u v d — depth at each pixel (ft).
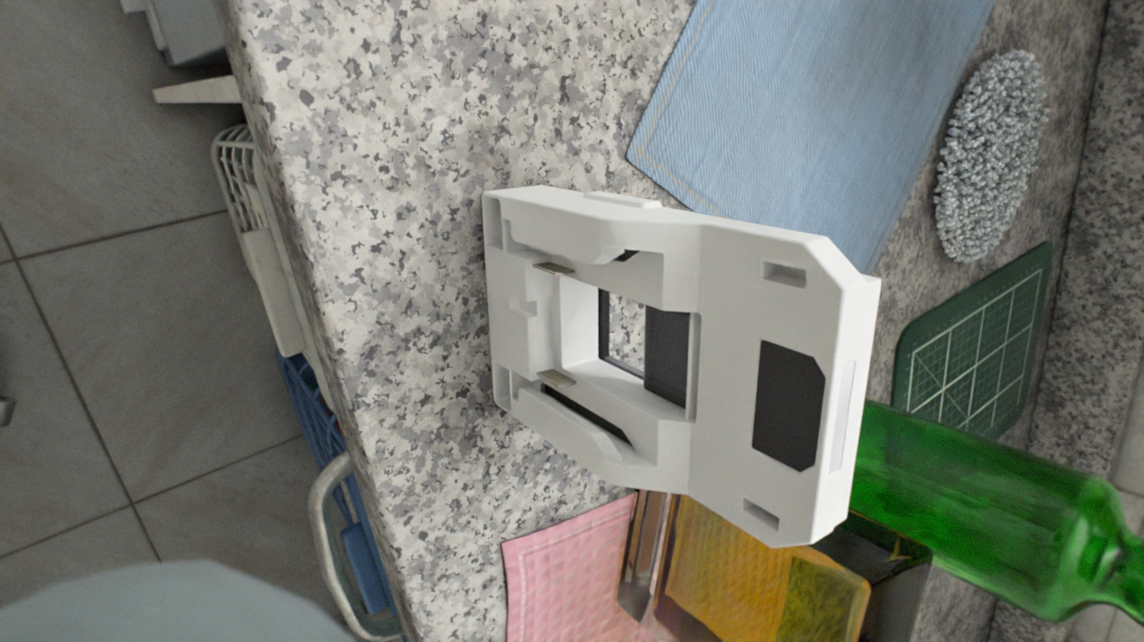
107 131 2.863
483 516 0.863
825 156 1.083
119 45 2.808
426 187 0.698
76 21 2.702
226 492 3.586
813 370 0.483
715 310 0.549
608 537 1.016
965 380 1.669
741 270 0.517
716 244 0.532
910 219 1.310
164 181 3.039
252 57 0.575
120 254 3.013
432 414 0.777
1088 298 1.855
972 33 1.254
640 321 0.939
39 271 2.851
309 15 0.589
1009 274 1.659
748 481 0.559
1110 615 2.156
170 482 3.401
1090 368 1.909
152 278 3.114
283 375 3.506
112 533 3.300
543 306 0.714
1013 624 2.384
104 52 2.784
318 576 4.053
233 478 3.589
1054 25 1.468
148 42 2.865
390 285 0.703
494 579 0.905
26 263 2.817
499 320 0.763
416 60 0.656
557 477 0.924
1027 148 1.496
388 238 0.688
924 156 1.266
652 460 0.631
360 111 0.638
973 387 1.714
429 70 0.667
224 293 3.319
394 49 0.641
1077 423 1.987
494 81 0.711
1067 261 1.868
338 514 4.023
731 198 0.976
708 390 0.575
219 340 3.363
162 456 3.346
